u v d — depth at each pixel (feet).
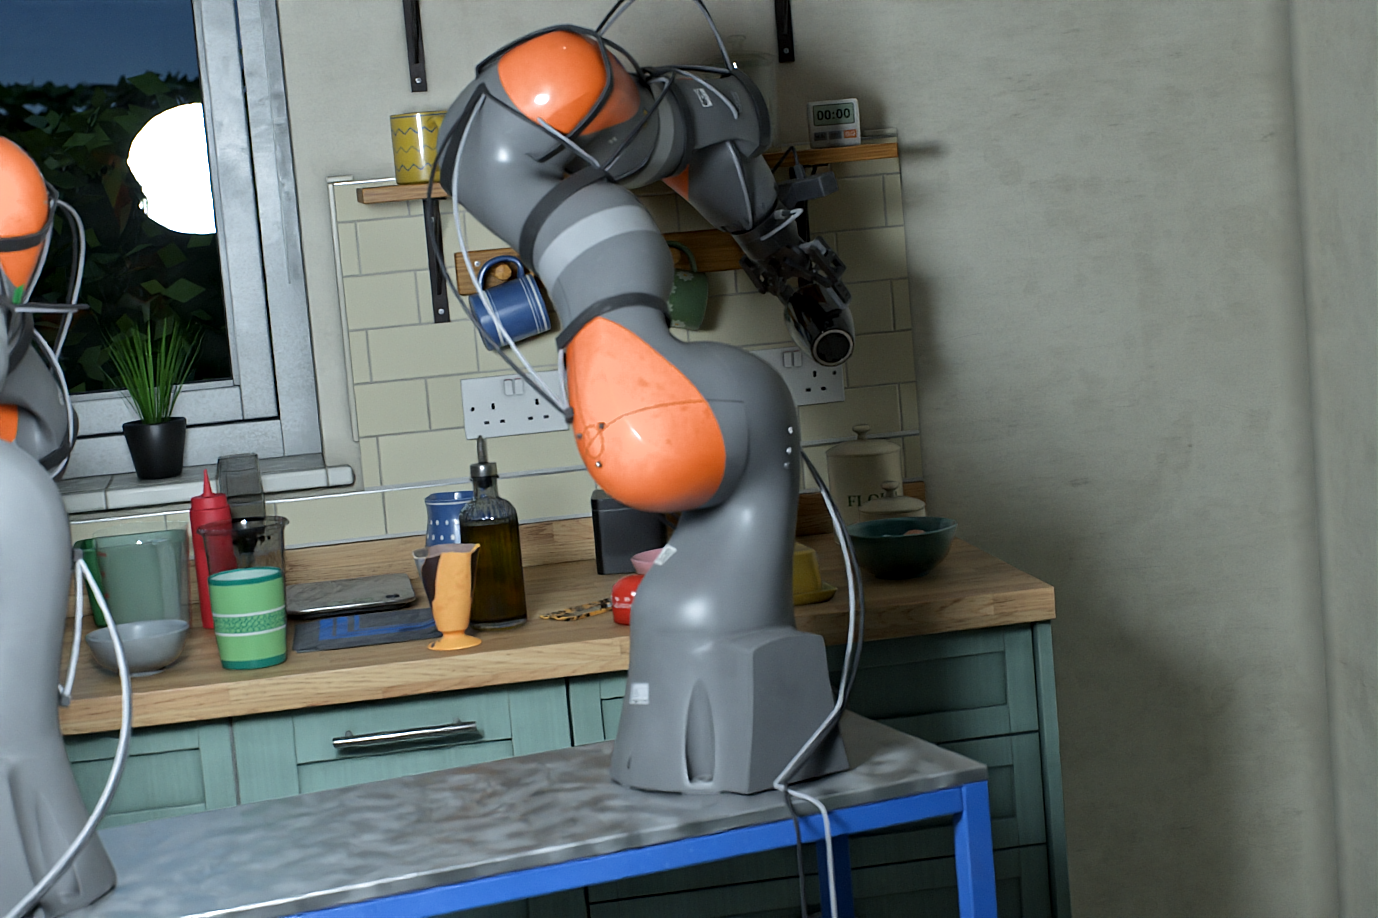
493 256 11.755
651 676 8.655
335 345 11.773
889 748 8.919
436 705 10.089
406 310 11.781
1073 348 12.363
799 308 10.806
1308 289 12.464
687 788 8.525
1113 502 12.477
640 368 8.493
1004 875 10.557
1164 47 12.285
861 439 11.805
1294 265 12.508
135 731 9.903
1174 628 12.596
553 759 9.180
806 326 10.721
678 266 11.903
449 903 7.904
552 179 9.106
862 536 10.700
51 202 8.880
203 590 11.003
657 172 9.865
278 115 12.170
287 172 12.204
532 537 11.951
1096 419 12.419
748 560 8.639
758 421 8.572
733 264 11.945
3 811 7.529
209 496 11.000
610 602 10.739
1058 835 10.515
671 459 8.412
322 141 11.668
